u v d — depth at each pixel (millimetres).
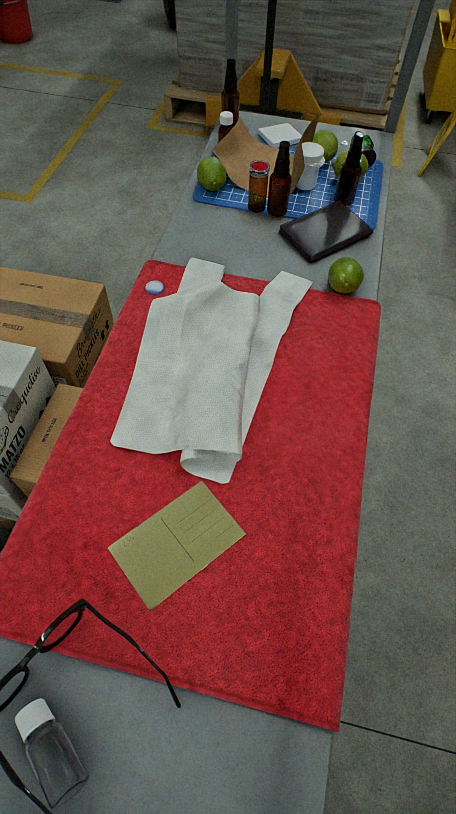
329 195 964
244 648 522
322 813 452
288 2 2226
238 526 593
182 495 614
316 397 700
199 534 587
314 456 649
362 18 2211
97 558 570
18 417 1091
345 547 581
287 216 926
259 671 510
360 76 2401
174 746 477
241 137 1010
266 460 644
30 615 534
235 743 479
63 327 1290
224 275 832
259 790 460
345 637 532
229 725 487
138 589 551
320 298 808
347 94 2480
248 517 601
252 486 623
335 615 539
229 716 491
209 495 615
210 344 707
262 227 910
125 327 760
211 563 570
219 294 753
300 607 545
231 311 758
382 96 2452
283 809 453
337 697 500
